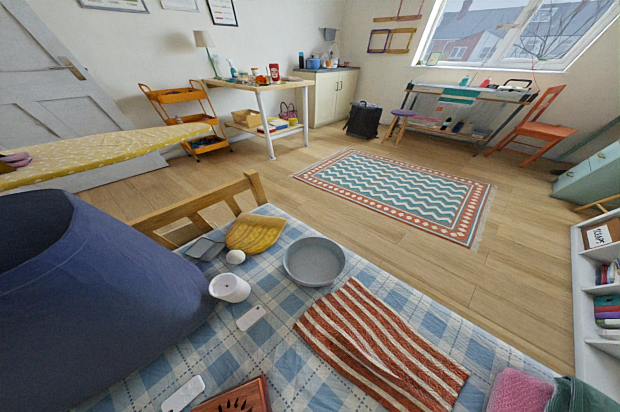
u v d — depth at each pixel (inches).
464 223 53.55
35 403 10.87
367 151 91.69
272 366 16.85
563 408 12.35
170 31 60.29
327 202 60.99
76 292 8.58
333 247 25.29
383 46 96.72
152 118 70.98
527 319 34.73
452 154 89.53
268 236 27.41
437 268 42.75
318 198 62.60
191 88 70.91
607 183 53.83
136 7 52.90
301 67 94.67
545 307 36.36
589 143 76.35
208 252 26.08
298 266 24.29
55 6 45.16
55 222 12.67
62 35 48.10
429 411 14.37
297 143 99.05
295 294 21.76
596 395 12.56
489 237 49.91
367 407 14.90
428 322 19.62
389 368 16.66
